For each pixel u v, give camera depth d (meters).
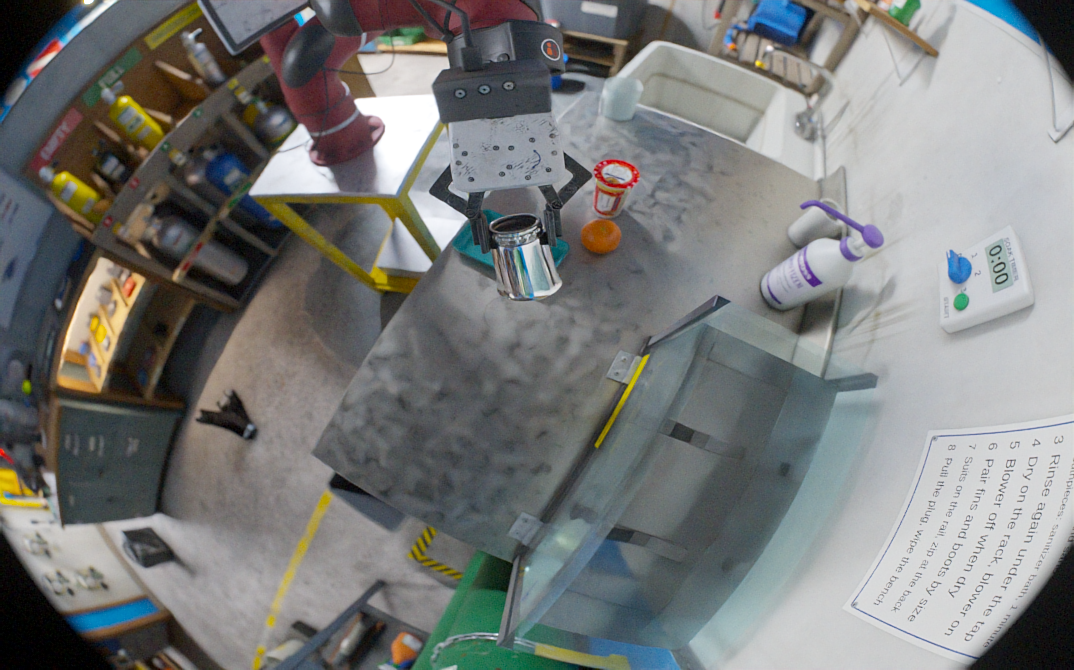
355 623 0.797
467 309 0.547
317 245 0.983
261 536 1.118
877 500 0.204
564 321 0.539
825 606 0.156
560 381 0.510
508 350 0.526
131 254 0.768
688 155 0.654
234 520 1.132
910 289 0.295
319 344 1.448
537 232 0.330
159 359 1.095
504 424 0.490
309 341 1.453
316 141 0.636
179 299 1.196
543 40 0.208
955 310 0.192
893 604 0.091
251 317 1.496
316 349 1.441
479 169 0.289
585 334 0.532
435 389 0.507
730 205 0.612
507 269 0.348
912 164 0.317
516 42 0.203
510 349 0.526
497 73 0.158
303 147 0.712
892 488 0.195
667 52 0.925
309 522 1.170
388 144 0.693
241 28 0.262
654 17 1.645
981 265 0.161
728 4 0.641
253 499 1.186
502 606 0.450
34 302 0.422
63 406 0.484
